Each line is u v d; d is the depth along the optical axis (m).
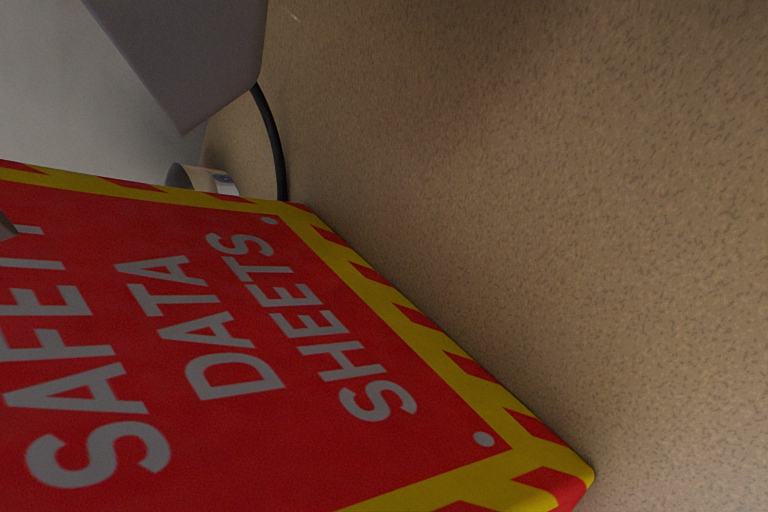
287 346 0.174
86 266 0.169
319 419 0.152
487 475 0.158
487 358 0.207
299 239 0.242
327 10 0.215
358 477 0.139
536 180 0.162
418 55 0.184
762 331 0.126
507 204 0.174
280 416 0.147
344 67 0.218
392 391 0.175
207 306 0.175
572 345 0.172
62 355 0.136
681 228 0.133
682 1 0.120
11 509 0.101
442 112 0.183
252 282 0.198
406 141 0.203
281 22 0.243
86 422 0.123
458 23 0.167
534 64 0.151
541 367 0.186
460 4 0.164
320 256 0.236
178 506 0.114
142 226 0.200
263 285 0.199
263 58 0.265
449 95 0.179
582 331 0.167
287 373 0.163
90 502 0.108
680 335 0.142
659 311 0.145
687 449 0.152
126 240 0.189
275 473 0.131
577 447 0.186
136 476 0.116
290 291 0.202
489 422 0.181
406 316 0.220
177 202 0.226
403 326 0.212
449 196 0.194
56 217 0.184
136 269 0.177
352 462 0.143
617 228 0.146
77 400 0.127
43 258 0.164
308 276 0.217
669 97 0.126
